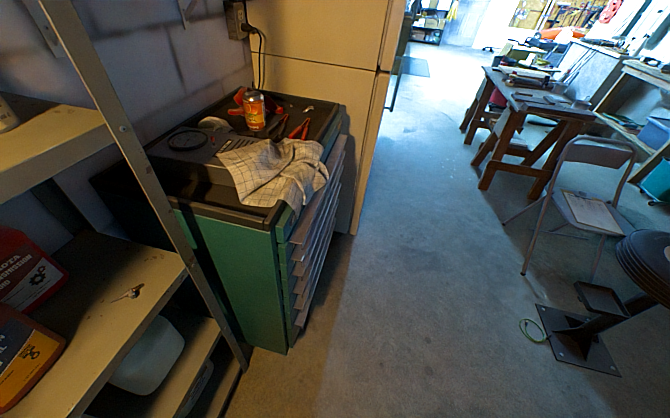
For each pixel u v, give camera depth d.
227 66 1.018
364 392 1.112
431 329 1.338
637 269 0.957
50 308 0.471
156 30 0.690
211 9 0.869
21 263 0.428
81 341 0.436
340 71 1.071
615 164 1.519
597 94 3.231
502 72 2.612
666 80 2.390
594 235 1.979
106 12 0.565
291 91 1.176
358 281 1.511
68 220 0.572
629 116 3.133
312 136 0.846
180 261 0.565
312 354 1.205
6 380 0.348
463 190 2.271
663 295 0.892
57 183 0.544
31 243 0.440
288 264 0.662
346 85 1.102
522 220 2.038
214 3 0.876
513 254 1.767
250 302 0.789
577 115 1.776
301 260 0.666
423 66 5.415
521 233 1.928
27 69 0.462
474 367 1.222
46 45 0.480
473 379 1.184
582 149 1.500
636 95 3.102
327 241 1.250
